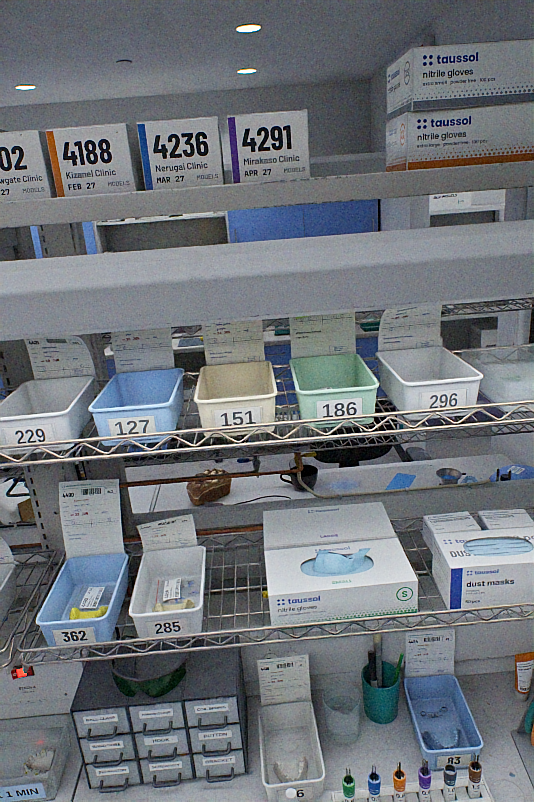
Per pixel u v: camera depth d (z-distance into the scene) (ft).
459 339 16.363
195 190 2.311
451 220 15.276
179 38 9.223
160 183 2.446
